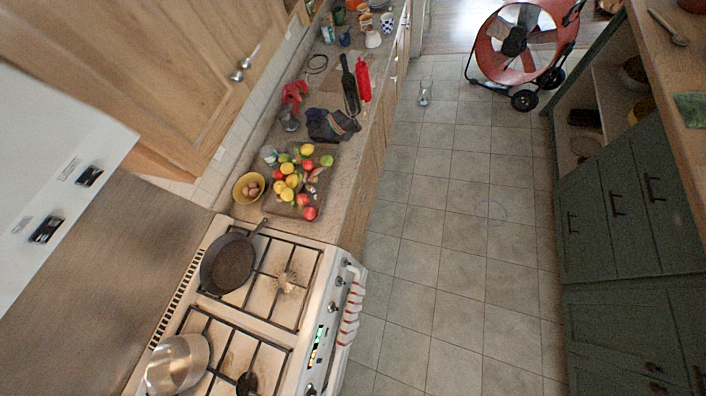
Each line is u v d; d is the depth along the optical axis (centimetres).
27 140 28.4
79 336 68.6
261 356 83.2
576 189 134.9
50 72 36.6
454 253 164.1
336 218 99.3
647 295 85.7
